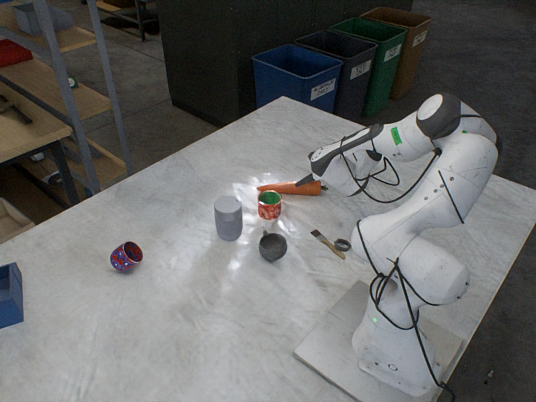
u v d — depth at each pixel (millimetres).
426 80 4556
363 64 3340
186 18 3343
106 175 2300
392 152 1148
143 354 1124
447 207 872
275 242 1414
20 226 2415
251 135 1986
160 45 5268
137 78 4512
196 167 1783
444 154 919
